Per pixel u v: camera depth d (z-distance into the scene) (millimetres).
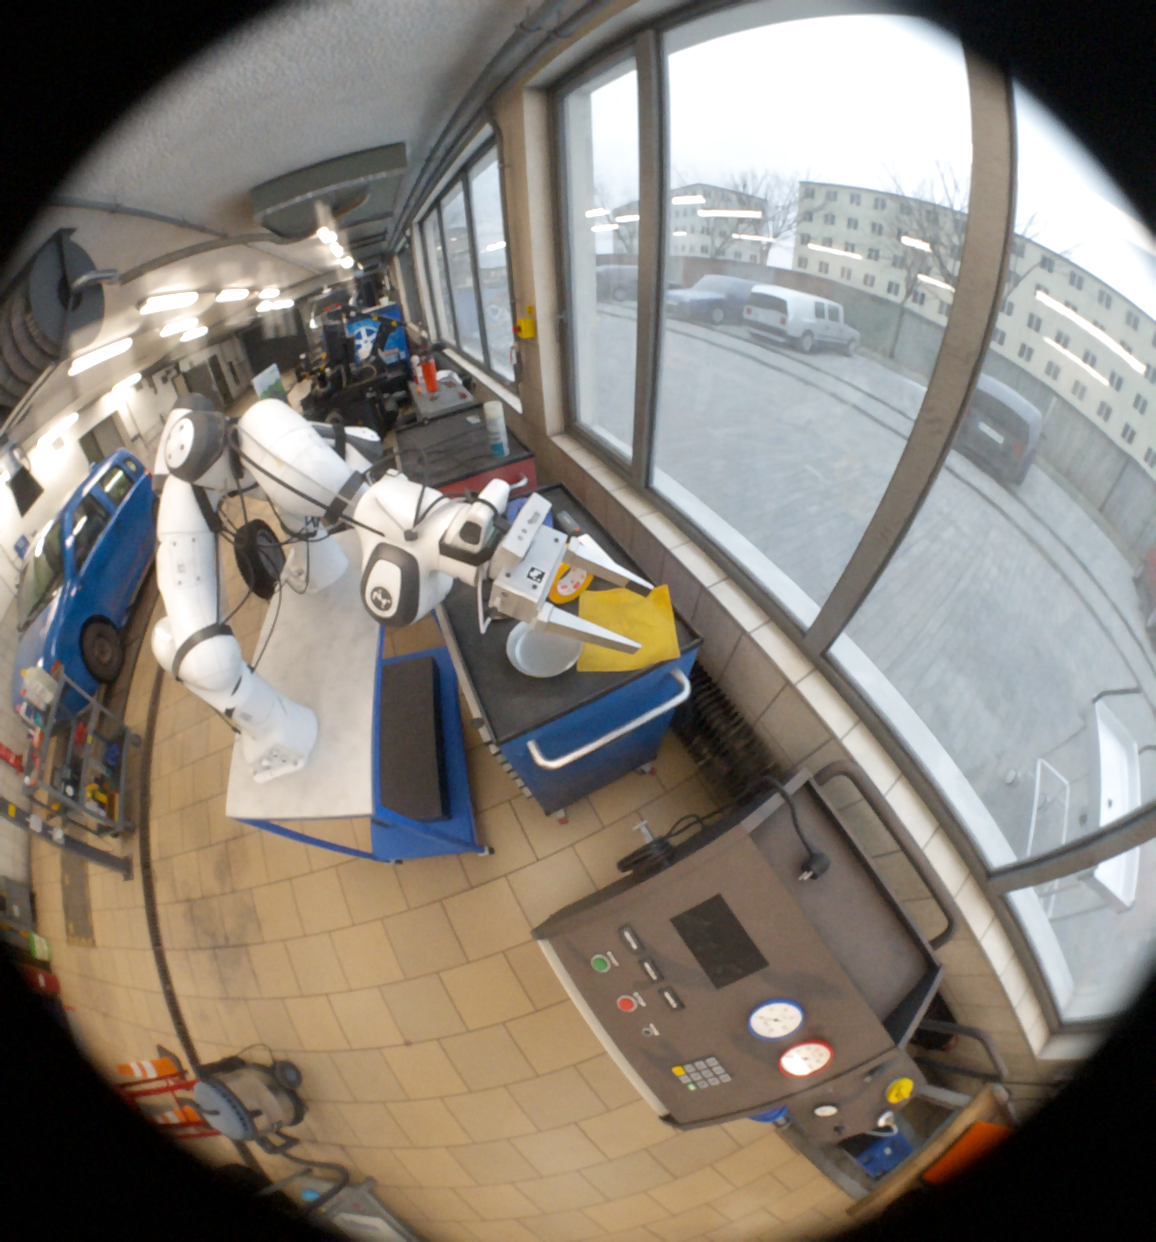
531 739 713
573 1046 775
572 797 1227
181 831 1098
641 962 428
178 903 816
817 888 443
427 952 1008
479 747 1601
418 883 1197
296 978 797
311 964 866
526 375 1775
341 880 1157
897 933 350
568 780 1043
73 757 741
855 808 809
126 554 2049
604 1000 418
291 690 743
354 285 10055
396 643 1969
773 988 328
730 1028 317
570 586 867
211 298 2256
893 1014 241
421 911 1121
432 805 1140
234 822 1225
